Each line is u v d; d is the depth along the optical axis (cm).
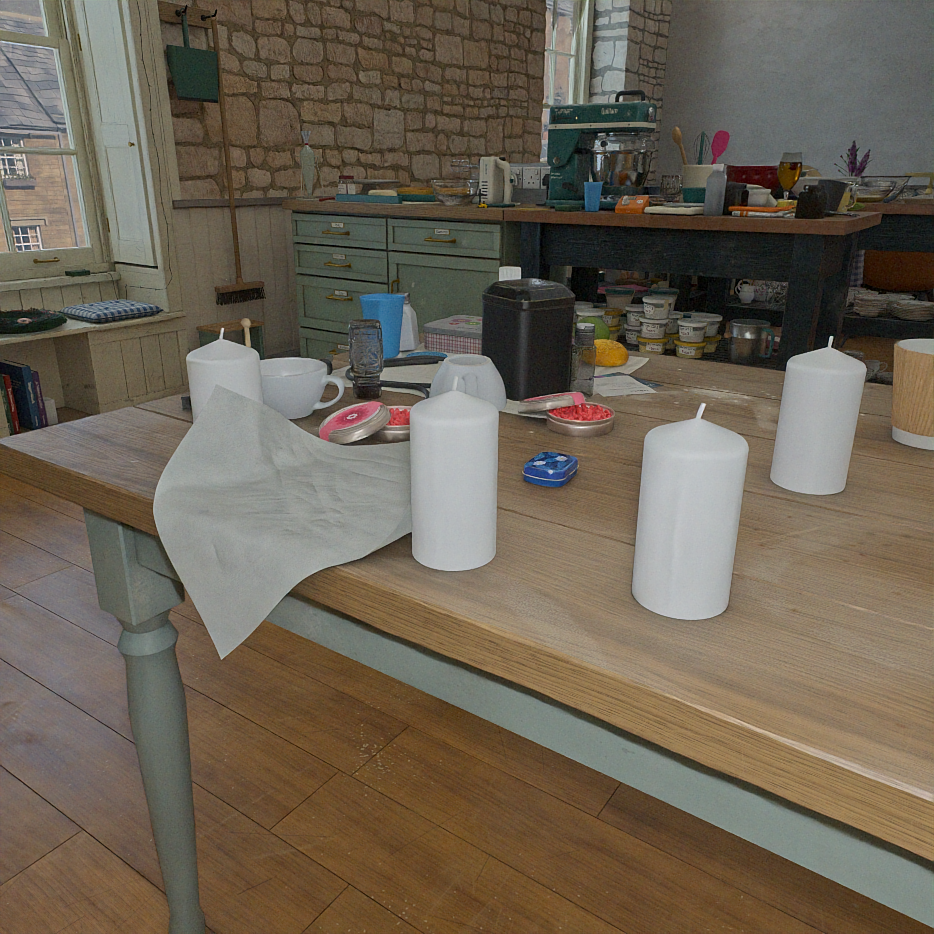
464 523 62.4
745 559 66.1
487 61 531.7
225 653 72.0
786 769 45.9
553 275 347.0
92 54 344.6
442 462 60.6
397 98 468.6
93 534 97.7
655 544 56.5
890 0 646.9
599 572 63.7
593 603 59.2
